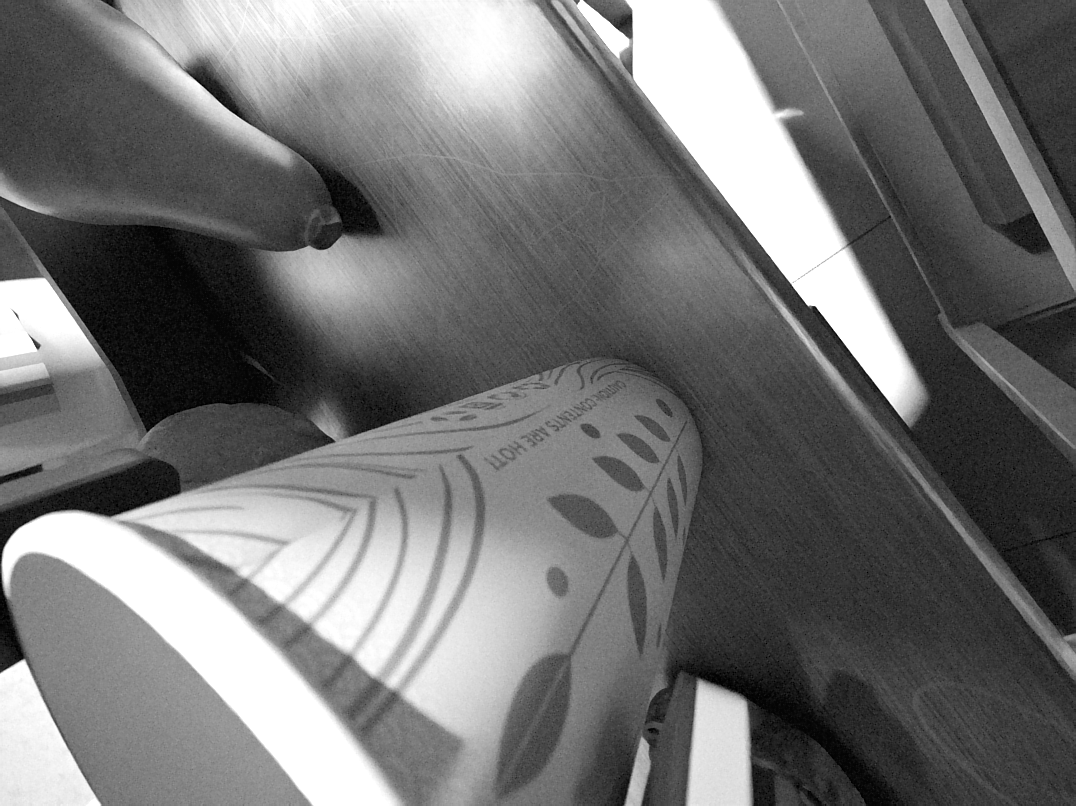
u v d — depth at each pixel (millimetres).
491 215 137
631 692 60
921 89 596
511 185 132
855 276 845
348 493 52
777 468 122
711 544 136
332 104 151
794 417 116
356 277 169
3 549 59
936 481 120
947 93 542
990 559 113
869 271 834
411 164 144
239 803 80
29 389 216
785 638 135
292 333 195
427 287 156
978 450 839
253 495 50
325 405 199
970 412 828
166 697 78
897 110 641
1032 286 632
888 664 124
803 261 874
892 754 130
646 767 176
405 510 52
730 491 129
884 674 125
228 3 158
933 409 851
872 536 116
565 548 60
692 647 150
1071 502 802
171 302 204
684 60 866
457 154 136
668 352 125
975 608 110
